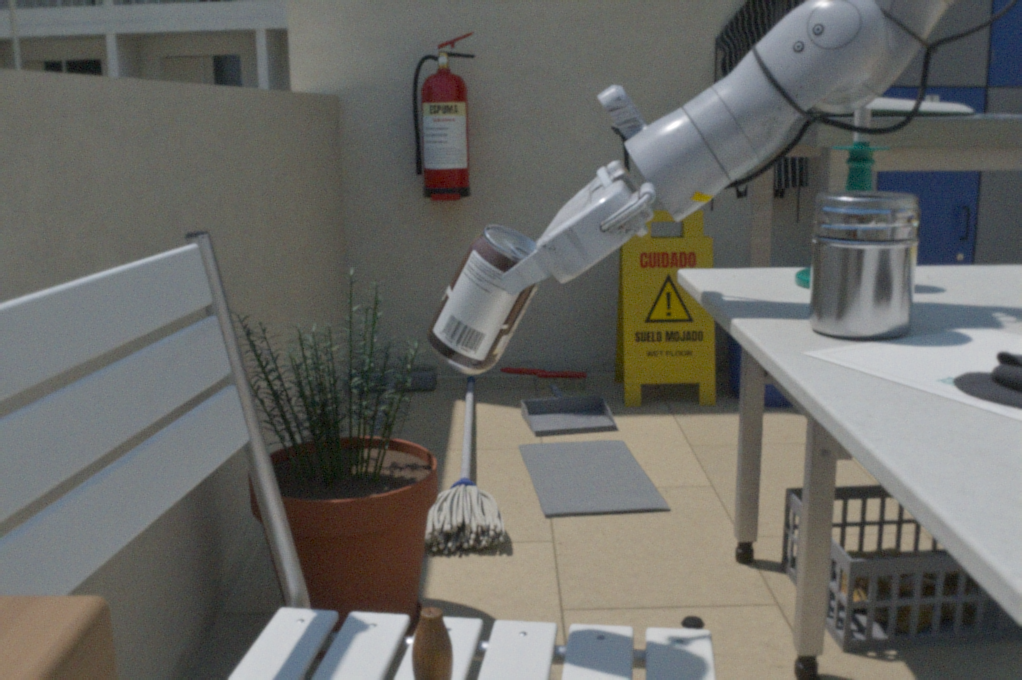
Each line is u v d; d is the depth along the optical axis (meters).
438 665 0.593
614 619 1.789
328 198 3.022
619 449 2.663
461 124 3.093
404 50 3.181
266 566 2.018
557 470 2.509
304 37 3.169
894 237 0.647
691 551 2.060
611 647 0.856
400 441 1.833
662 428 2.855
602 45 3.184
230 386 0.896
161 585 1.506
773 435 2.777
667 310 3.058
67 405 0.651
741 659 1.649
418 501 1.631
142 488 0.722
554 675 1.613
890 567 1.629
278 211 2.347
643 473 2.491
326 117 3.003
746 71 0.732
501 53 3.186
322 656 1.660
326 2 3.145
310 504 1.554
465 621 0.905
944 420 0.497
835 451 1.482
